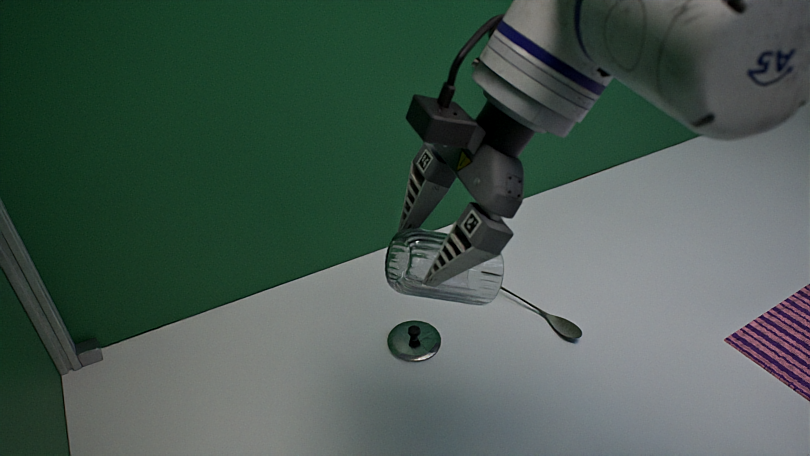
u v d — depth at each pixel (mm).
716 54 304
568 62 441
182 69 775
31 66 692
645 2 339
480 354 912
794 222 1161
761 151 1378
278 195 948
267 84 842
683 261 1075
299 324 969
